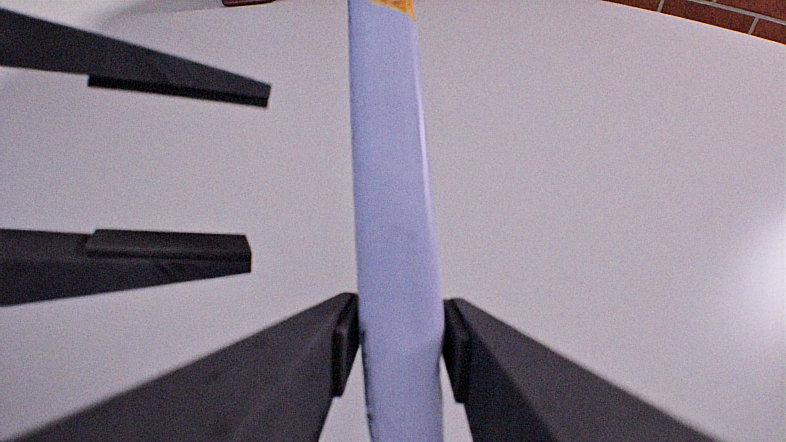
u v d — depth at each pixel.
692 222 0.254
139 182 0.271
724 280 0.220
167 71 0.065
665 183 0.282
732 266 0.227
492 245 0.238
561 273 0.224
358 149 0.079
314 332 0.057
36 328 0.188
